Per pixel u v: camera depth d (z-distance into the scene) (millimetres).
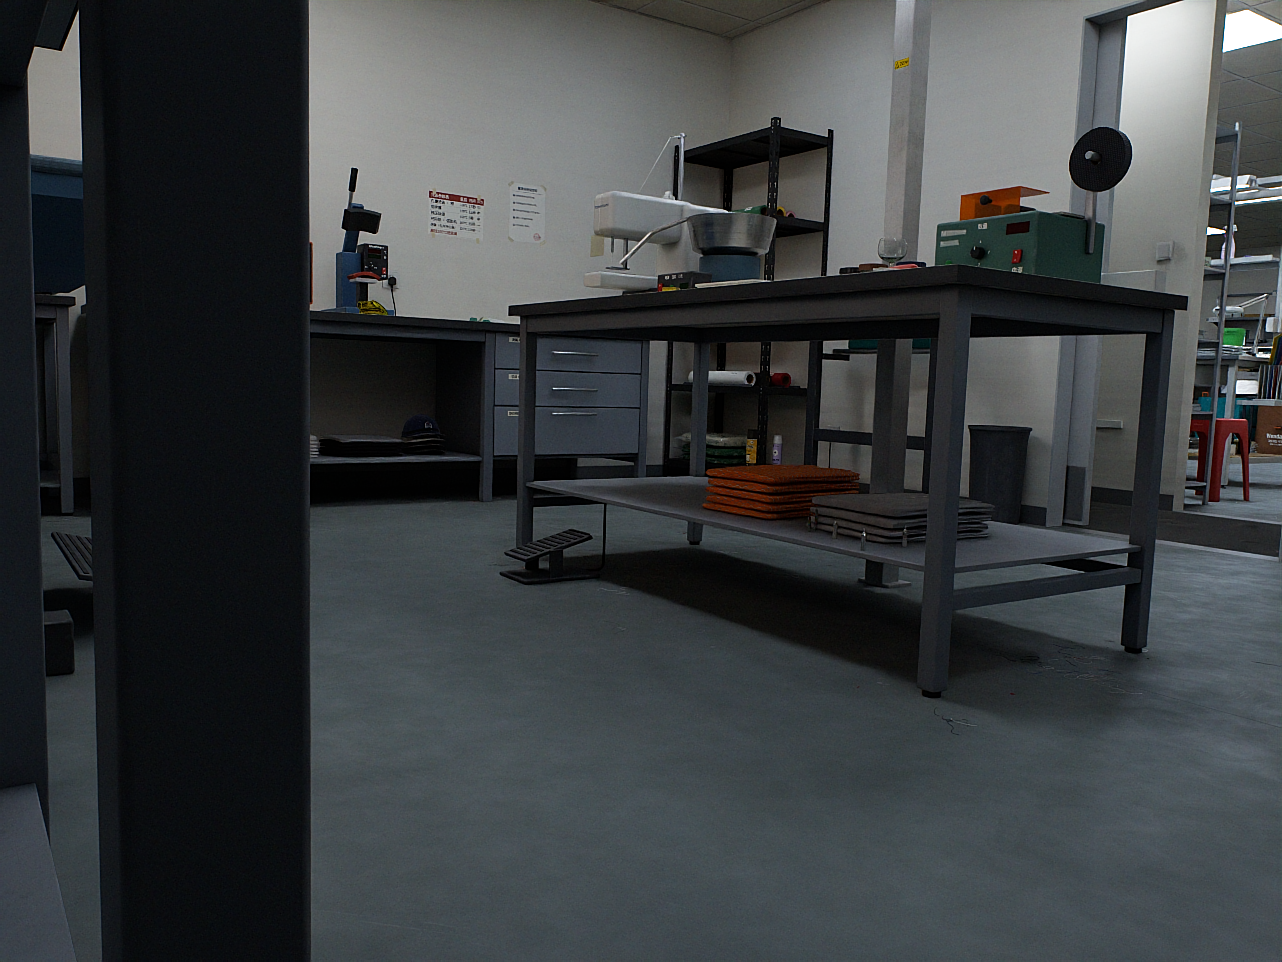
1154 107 5189
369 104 4880
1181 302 2177
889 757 1578
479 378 4712
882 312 1955
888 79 5060
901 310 1916
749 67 5910
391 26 4901
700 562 3247
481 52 5169
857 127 5239
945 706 1843
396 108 4955
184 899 222
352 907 1084
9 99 826
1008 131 4507
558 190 5493
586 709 1761
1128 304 2104
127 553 209
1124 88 5316
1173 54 5101
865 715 1778
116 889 221
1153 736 1717
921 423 4960
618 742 1605
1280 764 1603
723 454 5674
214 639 220
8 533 857
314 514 4050
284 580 227
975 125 4648
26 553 866
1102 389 5471
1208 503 5627
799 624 2443
